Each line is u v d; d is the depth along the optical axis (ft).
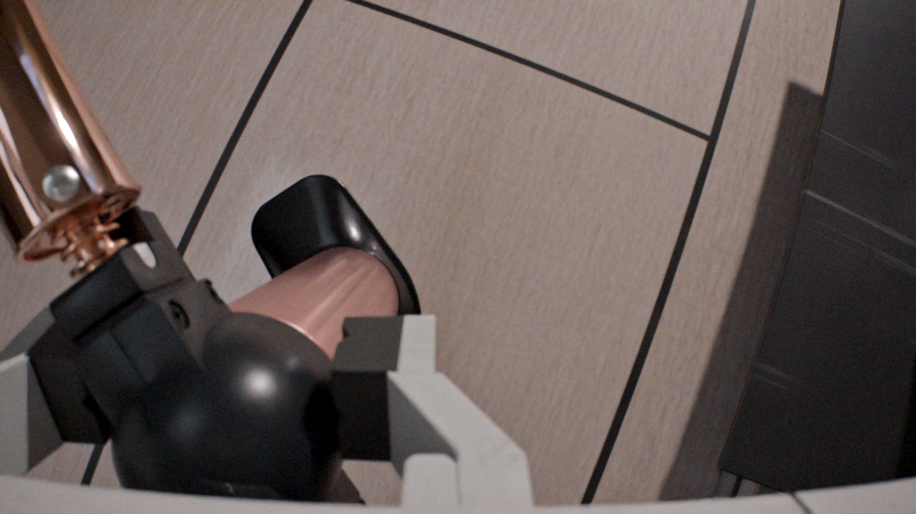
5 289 1.000
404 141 1.059
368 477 0.968
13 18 0.256
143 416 0.261
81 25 1.086
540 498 0.968
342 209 0.710
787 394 0.853
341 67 1.079
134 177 1.038
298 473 0.276
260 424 0.267
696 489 0.975
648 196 1.053
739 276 1.035
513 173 1.054
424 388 0.264
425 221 1.037
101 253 0.275
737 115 1.083
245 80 1.071
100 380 0.270
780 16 1.122
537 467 0.976
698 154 1.068
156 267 0.291
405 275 0.732
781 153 1.074
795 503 0.173
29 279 1.004
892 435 0.845
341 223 0.704
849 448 0.841
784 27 1.118
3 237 1.015
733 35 1.111
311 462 0.282
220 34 1.086
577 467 0.978
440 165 1.053
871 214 0.901
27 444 0.277
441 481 0.212
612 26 1.105
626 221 1.045
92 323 0.268
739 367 1.009
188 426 0.256
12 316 0.992
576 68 1.089
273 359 0.290
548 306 1.019
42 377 0.278
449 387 0.265
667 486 0.975
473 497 0.206
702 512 0.172
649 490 0.974
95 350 0.268
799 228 0.894
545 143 1.064
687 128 1.076
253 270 1.017
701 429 0.991
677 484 0.976
